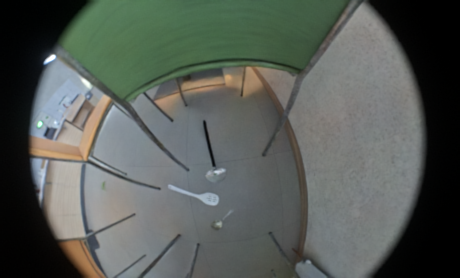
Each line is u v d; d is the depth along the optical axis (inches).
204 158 20.50
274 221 14.68
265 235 13.27
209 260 9.90
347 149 5.91
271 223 14.54
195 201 16.93
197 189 17.97
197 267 8.07
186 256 9.83
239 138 22.22
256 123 23.75
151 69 3.03
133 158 19.81
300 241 9.99
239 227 14.64
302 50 2.77
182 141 21.95
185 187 18.00
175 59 3.18
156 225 13.09
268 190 17.76
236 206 16.67
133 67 2.19
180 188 17.85
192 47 2.82
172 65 3.47
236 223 15.07
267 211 15.89
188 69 4.34
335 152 8.34
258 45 3.13
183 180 18.57
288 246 10.50
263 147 21.40
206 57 3.69
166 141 21.96
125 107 4.16
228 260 10.09
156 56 2.45
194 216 15.51
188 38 2.24
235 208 16.50
